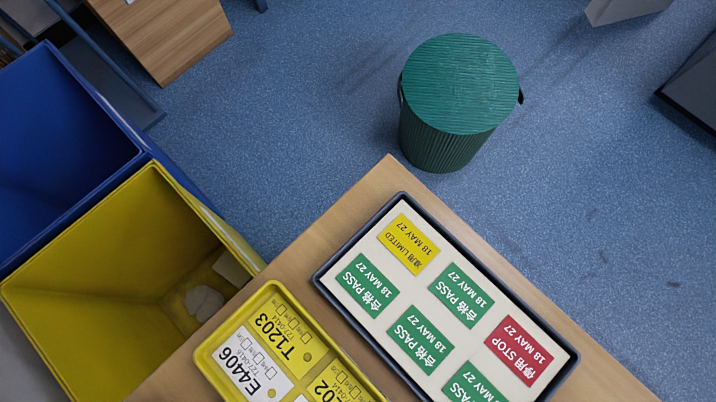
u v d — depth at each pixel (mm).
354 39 1529
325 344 316
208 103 1462
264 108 1452
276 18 1563
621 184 1345
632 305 1233
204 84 1485
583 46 1501
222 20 1456
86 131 1111
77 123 1073
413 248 332
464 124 1047
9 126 947
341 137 1413
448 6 1564
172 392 312
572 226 1307
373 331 314
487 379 303
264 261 1267
